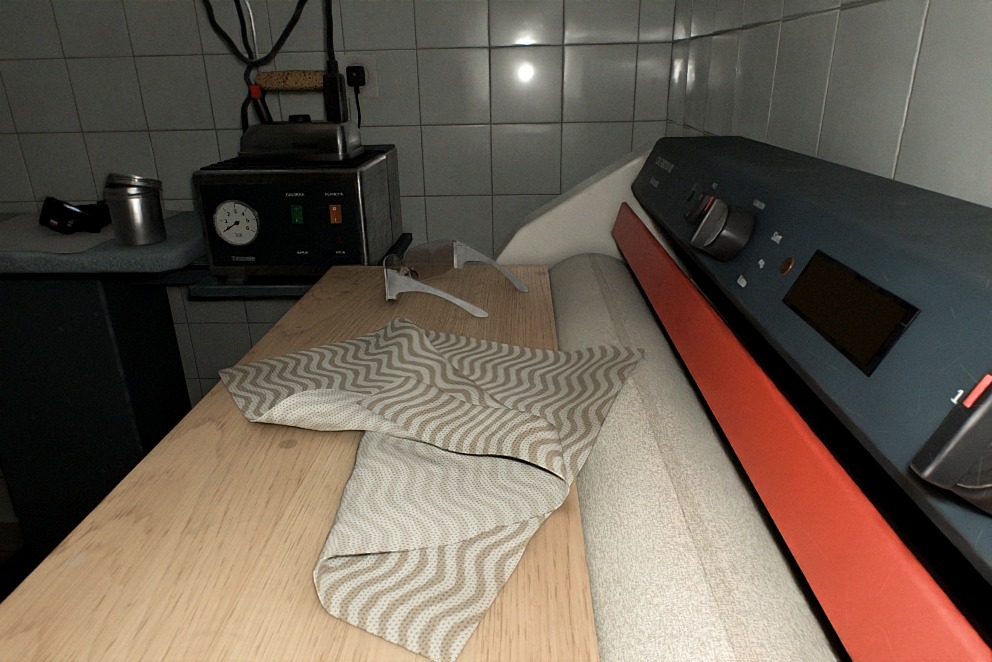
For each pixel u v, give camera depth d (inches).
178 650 11.72
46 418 52.62
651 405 18.39
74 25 54.40
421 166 57.26
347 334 25.97
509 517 14.85
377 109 55.68
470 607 12.44
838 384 11.64
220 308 63.16
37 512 56.17
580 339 24.00
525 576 13.25
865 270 12.31
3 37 55.03
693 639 10.94
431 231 59.35
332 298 30.26
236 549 14.21
